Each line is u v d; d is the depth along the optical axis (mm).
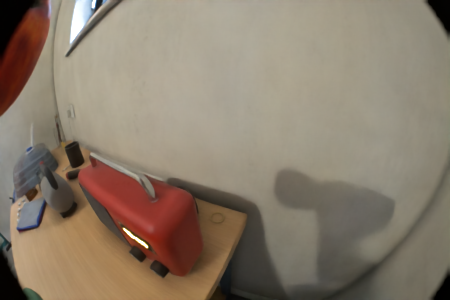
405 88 134
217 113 296
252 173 325
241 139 301
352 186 249
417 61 95
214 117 302
